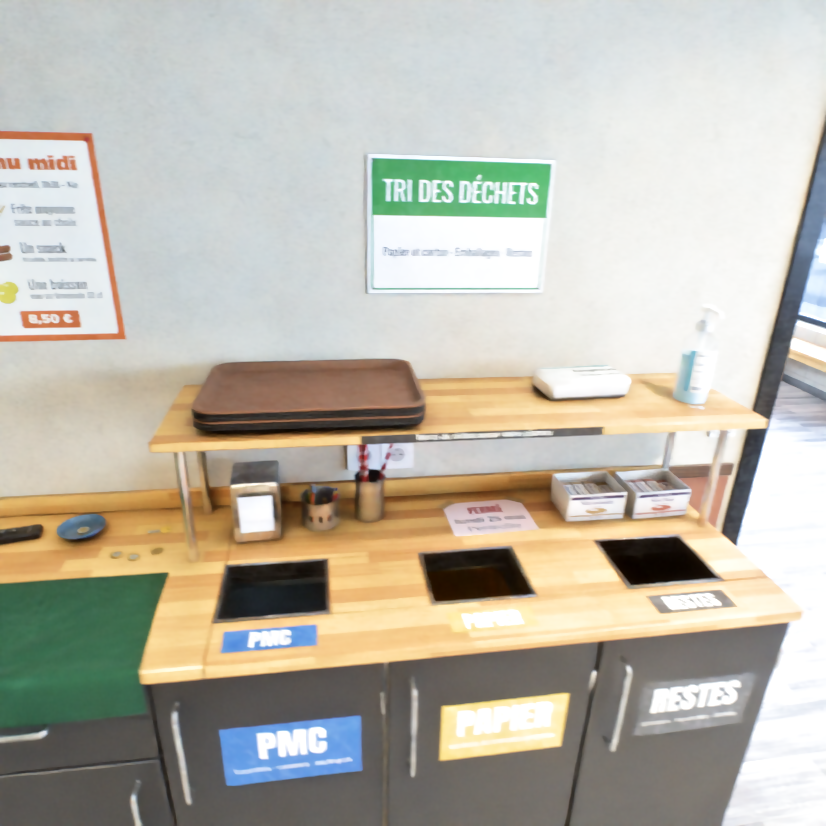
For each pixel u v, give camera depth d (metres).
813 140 1.417
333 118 1.245
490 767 1.264
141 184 1.237
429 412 1.285
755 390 1.659
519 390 1.429
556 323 1.494
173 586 1.231
